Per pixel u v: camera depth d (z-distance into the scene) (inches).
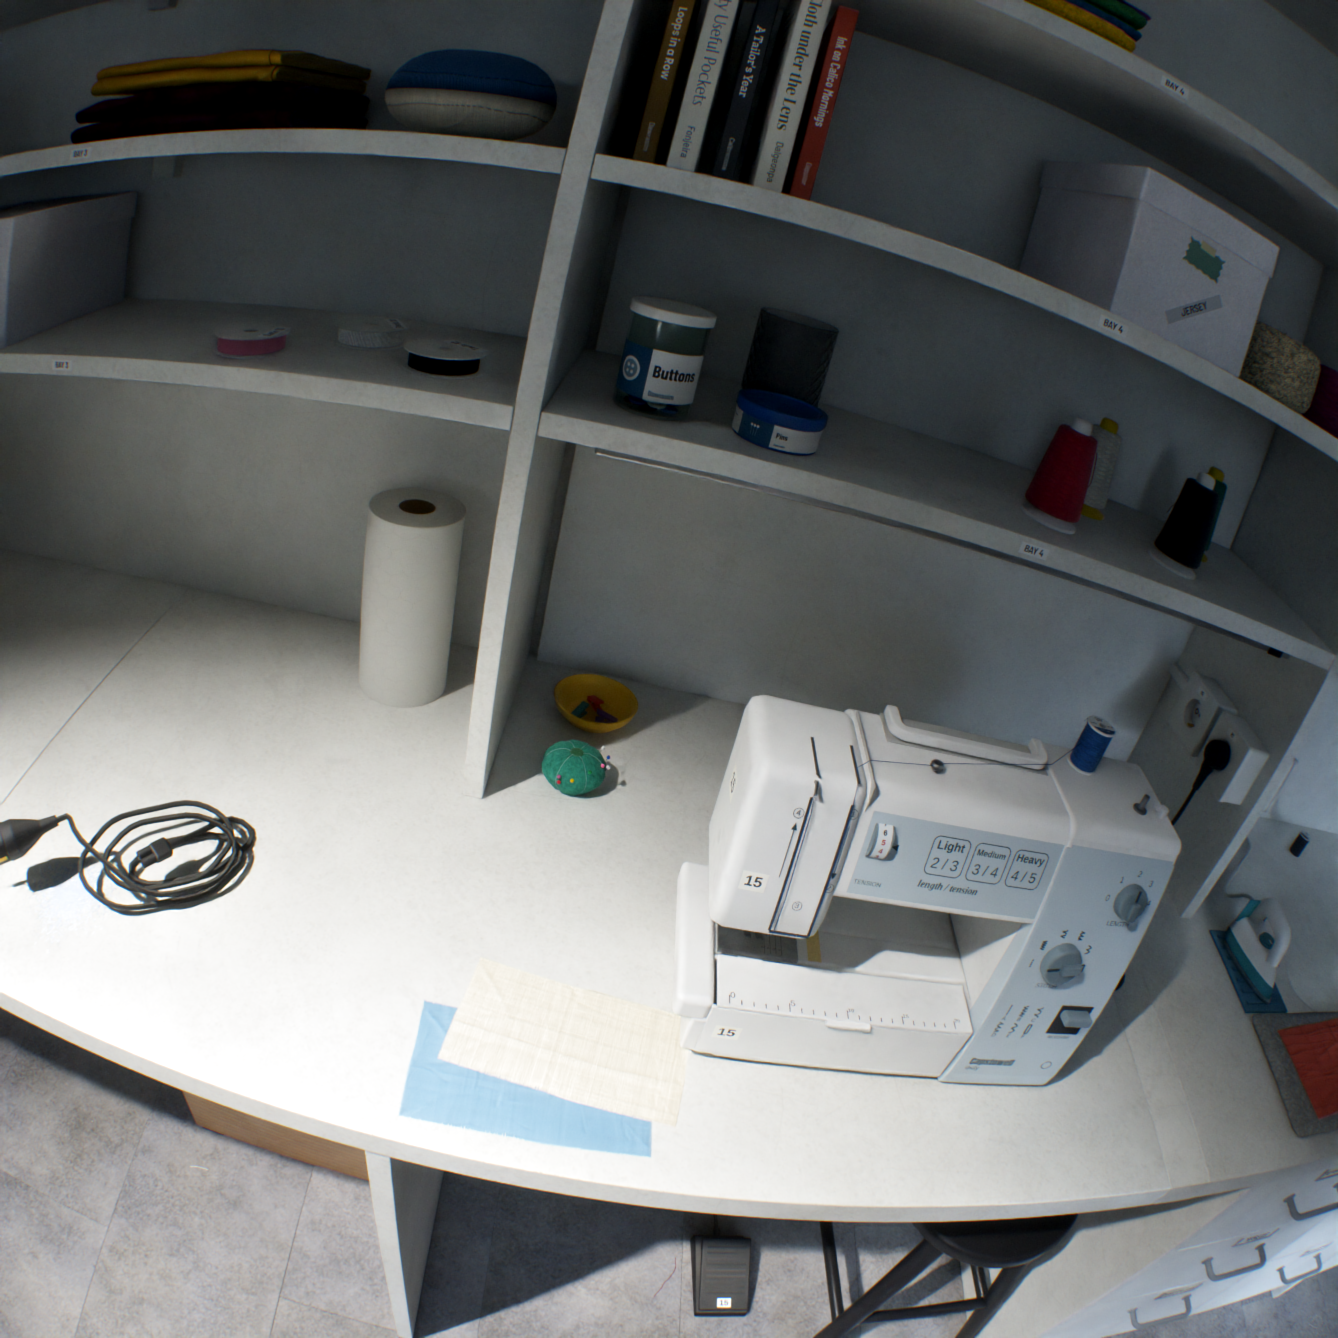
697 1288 45.10
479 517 42.00
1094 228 26.54
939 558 42.11
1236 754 35.80
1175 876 40.87
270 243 34.40
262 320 33.21
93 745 32.57
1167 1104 29.01
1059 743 47.67
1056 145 30.55
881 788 23.95
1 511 41.67
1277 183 22.66
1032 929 25.33
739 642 45.14
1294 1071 30.38
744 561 42.75
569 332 30.21
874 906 31.28
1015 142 30.78
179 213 33.12
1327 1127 27.46
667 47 22.29
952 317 35.69
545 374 27.13
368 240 34.60
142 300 34.96
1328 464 32.10
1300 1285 45.03
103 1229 36.94
